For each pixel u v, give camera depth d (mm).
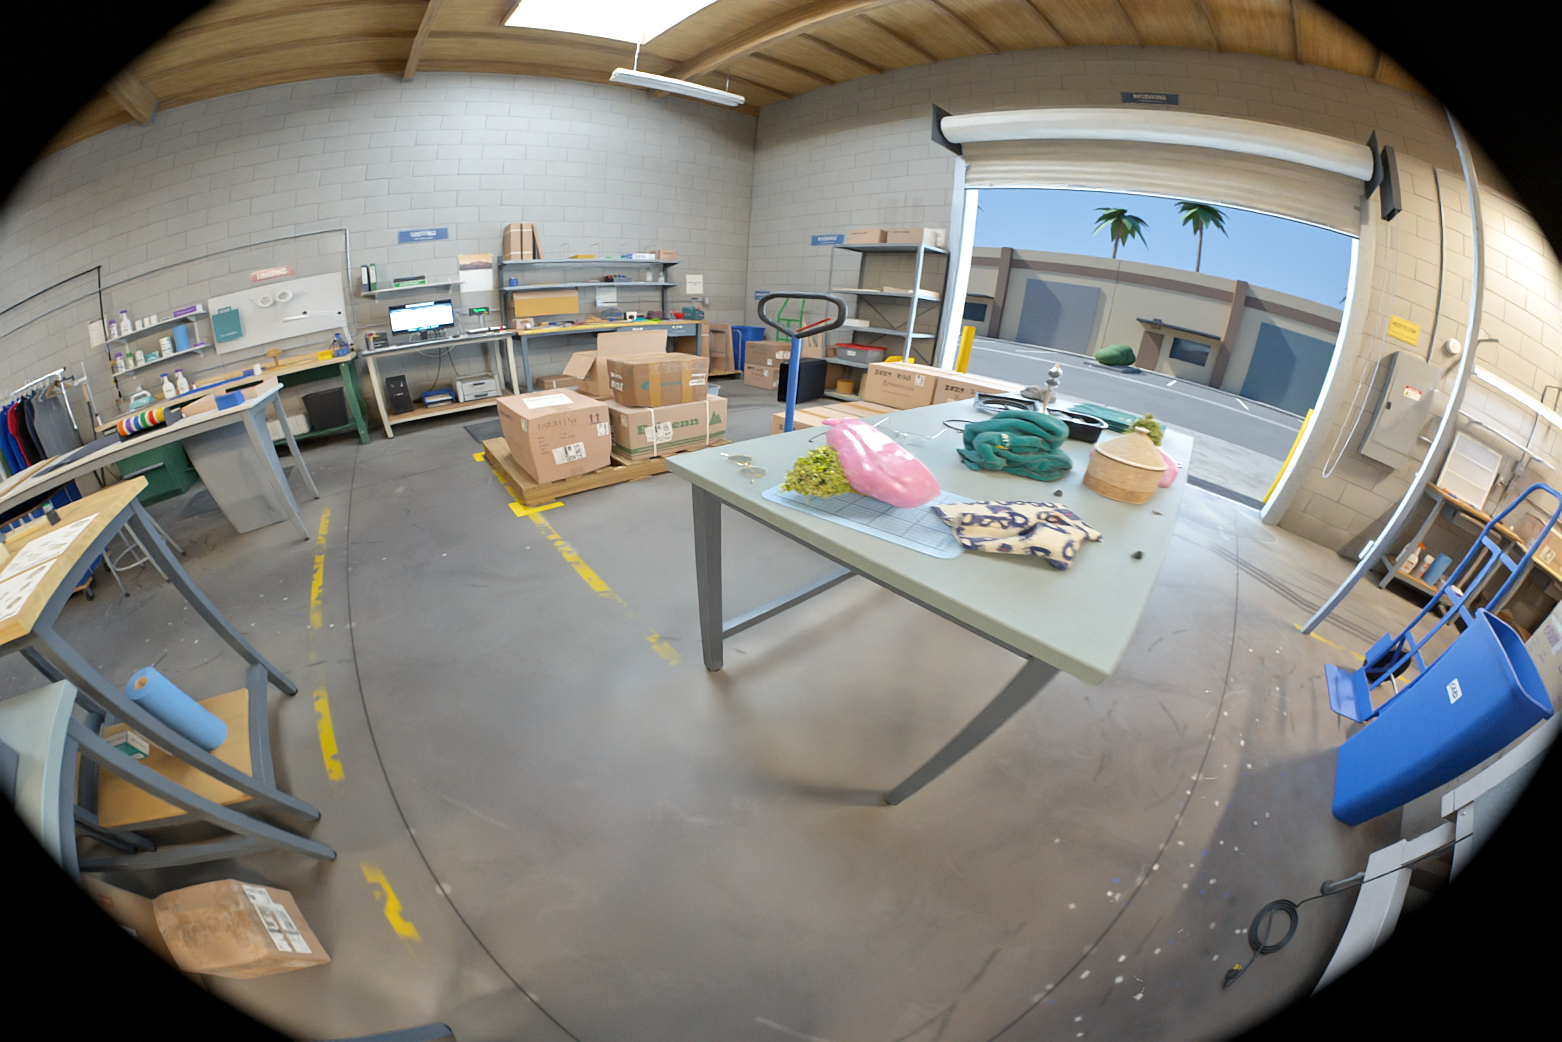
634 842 683
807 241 4252
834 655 1282
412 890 434
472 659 1151
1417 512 1198
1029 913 459
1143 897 410
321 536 1676
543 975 311
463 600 1400
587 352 2696
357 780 670
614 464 2581
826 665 1242
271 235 1867
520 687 1079
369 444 2928
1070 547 512
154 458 1653
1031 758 887
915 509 662
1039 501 711
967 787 826
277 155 1390
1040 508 676
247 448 1473
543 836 662
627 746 939
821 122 3287
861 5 1199
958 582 494
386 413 3219
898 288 3804
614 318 4116
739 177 4203
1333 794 429
